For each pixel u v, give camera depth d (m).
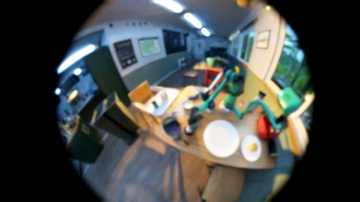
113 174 0.428
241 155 0.279
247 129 0.397
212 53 5.198
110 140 0.957
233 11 0.505
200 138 0.422
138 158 0.810
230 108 0.504
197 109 0.329
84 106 0.916
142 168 0.691
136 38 1.132
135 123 1.034
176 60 3.272
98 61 0.610
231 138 0.377
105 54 0.696
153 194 0.385
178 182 0.576
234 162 0.262
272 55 0.310
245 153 0.273
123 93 1.537
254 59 0.790
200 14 1.026
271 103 0.410
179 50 3.165
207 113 0.565
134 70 1.548
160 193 0.417
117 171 0.511
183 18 1.324
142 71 1.815
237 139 0.353
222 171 0.391
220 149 0.341
